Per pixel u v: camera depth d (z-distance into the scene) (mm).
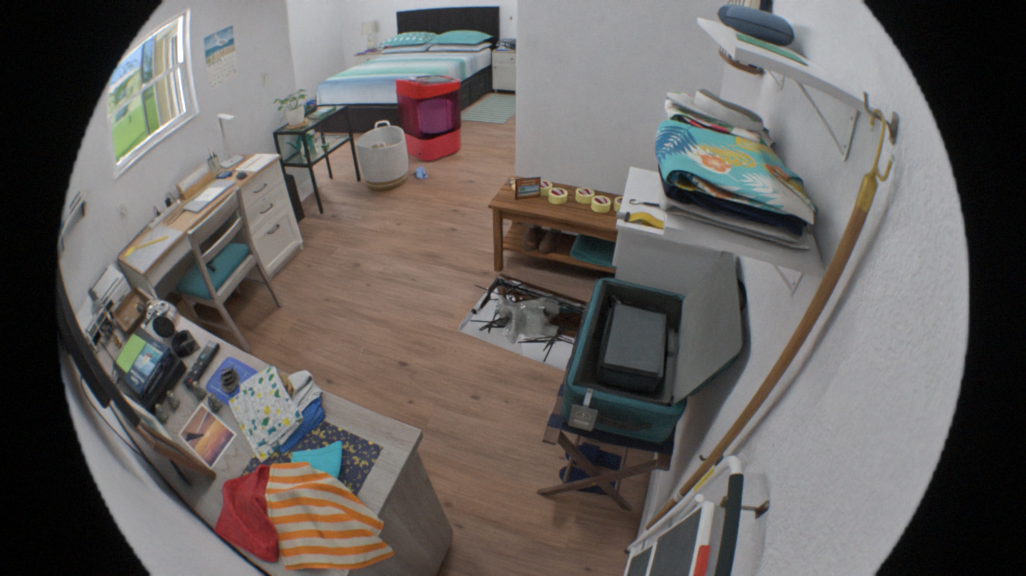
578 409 1119
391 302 2404
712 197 607
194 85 1833
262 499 667
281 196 2435
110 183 1392
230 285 1930
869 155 410
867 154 416
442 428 1822
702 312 1183
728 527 520
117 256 1589
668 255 1463
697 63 1754
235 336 2013
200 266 1663
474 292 2466
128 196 1593
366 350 2141
